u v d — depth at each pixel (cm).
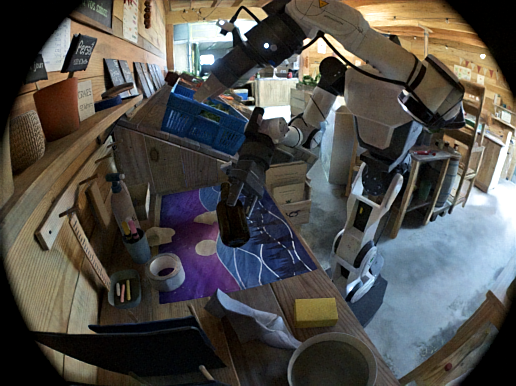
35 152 19.6
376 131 69.1
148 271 55.8
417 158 155.3
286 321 50.5
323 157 306.8
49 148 25.0
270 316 51.3
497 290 45.6
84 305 41.2
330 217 228.4
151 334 15.1
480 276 142.3
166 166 95.0
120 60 90.2
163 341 17.0
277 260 67.2
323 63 76.2
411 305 135.6
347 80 67.3
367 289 122.6
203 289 57.9
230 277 61.8
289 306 54.0
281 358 42.2
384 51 29.6
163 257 61.2
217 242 73.6
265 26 31.6
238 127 101.4
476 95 157.3
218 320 48.7
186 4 346.5
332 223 220.4
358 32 28.5
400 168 86.3
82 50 25.1
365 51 31.2
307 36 33.9
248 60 34.5
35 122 18.7
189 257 67.7
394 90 55.0
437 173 196.9
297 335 47.0
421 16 256.7
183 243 72.8
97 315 45.9
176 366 28.3
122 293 52.6
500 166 253.1
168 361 24.3
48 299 27.6
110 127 83.0
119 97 55.4
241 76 36.5
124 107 52.1
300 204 117.4
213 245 72.4
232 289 58.4
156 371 30.0
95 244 57.5
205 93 38.9
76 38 21.7
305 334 47.1
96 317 45.0
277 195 111.5
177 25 1058.2
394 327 123.3
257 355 42.9
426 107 32.8
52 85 23.4
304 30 32.1
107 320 45.8
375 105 63.3
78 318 36.3
